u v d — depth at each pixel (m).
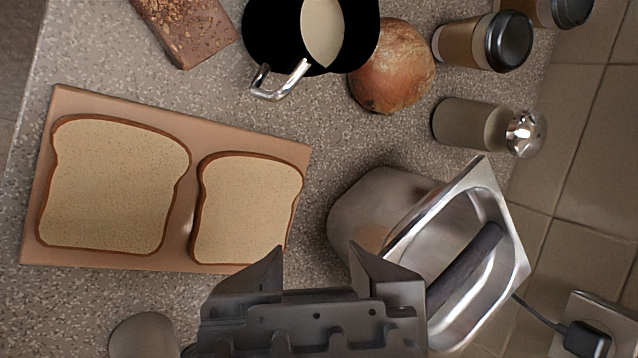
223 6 0.408
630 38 0.582
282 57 0.371
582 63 0.630
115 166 0.366
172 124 0.393
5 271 0.368
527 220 0.648
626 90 0.573
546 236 0.622
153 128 0.374
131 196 0.377
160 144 0.380
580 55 0.633
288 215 0.460
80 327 0.409
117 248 0.381
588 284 0.564
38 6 1.076
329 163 0.506
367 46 0.370
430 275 0.542
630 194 0.544
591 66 0.617
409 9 0.513
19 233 0.367
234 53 0.423
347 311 0.159
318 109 0.483
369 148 0.530
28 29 1.077
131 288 0.425
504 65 0.461
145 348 0.389
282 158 0.456
